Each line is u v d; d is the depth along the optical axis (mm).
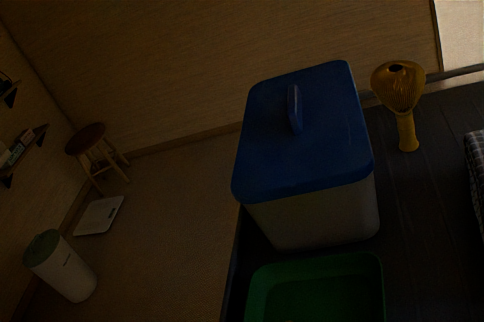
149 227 2010
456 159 442
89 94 2381
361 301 352
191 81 2237
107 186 2530
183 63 2166
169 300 1568
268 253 452
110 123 2515
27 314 1818
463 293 315
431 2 1733
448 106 522
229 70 2161
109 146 2487
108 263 1906
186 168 2314
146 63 2192
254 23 1962
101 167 2773
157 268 1747
